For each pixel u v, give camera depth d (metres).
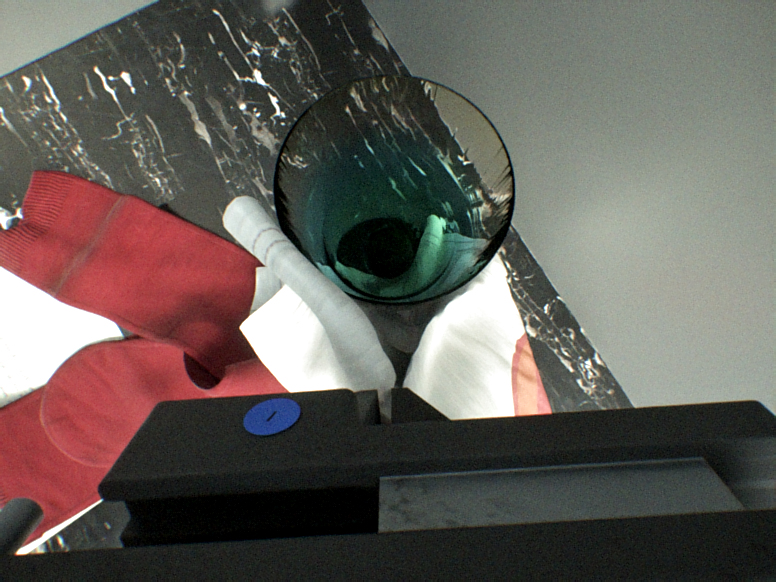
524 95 0.229
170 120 0.325
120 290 0.300
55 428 0.284
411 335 0.272
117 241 0.294
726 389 0.212
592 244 0.246
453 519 0.054
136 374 0.289
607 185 0.210
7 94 0.323
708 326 0.200
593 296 0.275
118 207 0.301
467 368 0.231
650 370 0.262
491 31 0.225
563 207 0.252
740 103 0.137
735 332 0.188
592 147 0.205
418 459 0.059
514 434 0.062
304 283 0.133
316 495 0.066
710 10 0.130
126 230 0.296
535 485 0.057
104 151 0.319
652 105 0.165
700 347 0.213
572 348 0.309
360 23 0.341
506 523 0.053
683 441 0.058
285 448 0.063
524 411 0.264
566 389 0.305
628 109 0.175
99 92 0.326
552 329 0.311
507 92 0.240
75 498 0.279
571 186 0.235
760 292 0.167
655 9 0.145
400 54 0.335
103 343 0.295
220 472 0.060
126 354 0.293
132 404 0.286
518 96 0.234
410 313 0.258
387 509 0.056
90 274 0.289
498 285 0.295
